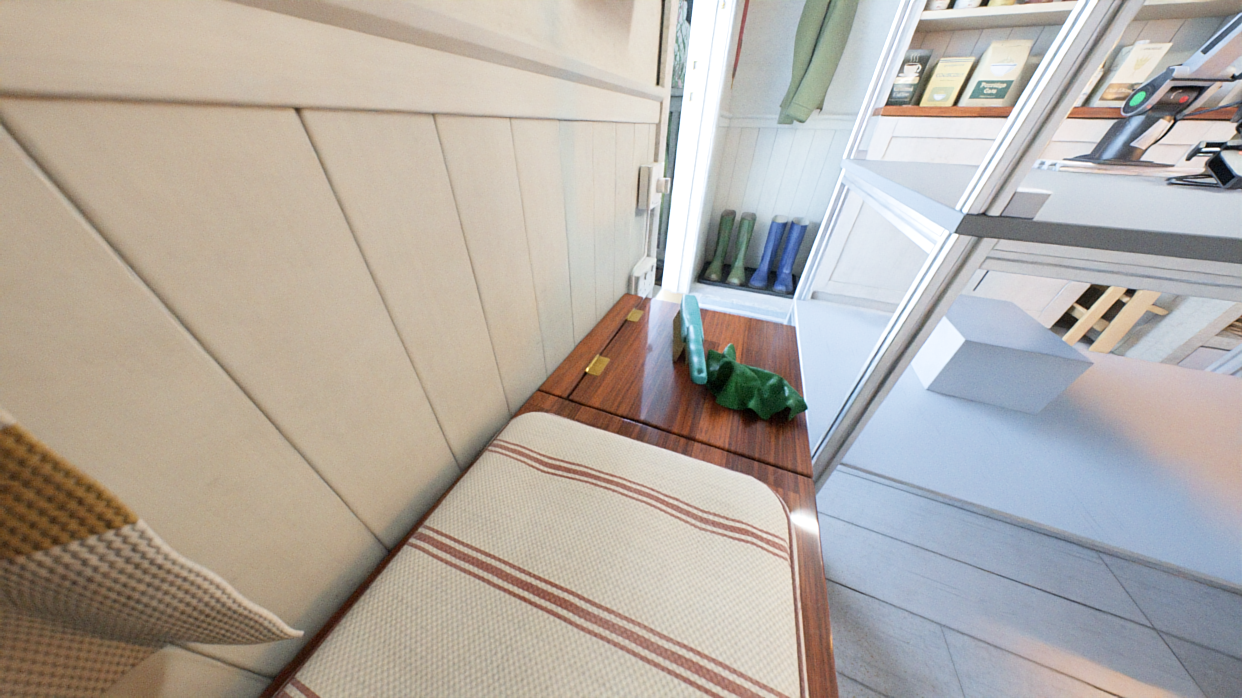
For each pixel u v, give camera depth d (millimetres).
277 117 170
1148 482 634
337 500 249
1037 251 359
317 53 175
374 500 278
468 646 220
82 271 130
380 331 248
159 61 131
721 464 385
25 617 124
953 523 788
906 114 1264
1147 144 749
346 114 197
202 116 148
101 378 139
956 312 867
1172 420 775
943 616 636
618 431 423
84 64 118
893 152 1348
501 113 302
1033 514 575
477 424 383
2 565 101
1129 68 1170
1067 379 718
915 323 444
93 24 117
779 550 277
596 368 529
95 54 119
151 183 140
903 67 1384
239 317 175
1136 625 631
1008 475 640
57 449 134
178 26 134
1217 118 1016
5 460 88
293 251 189
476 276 329
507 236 355
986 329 795
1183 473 652
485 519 288
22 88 110
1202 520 573
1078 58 283
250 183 167
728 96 1637
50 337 127
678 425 433
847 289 1681
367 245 225
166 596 129
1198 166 1082
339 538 257
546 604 237
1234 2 988
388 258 241
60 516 101
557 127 392
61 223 123
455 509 299
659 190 712
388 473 285
